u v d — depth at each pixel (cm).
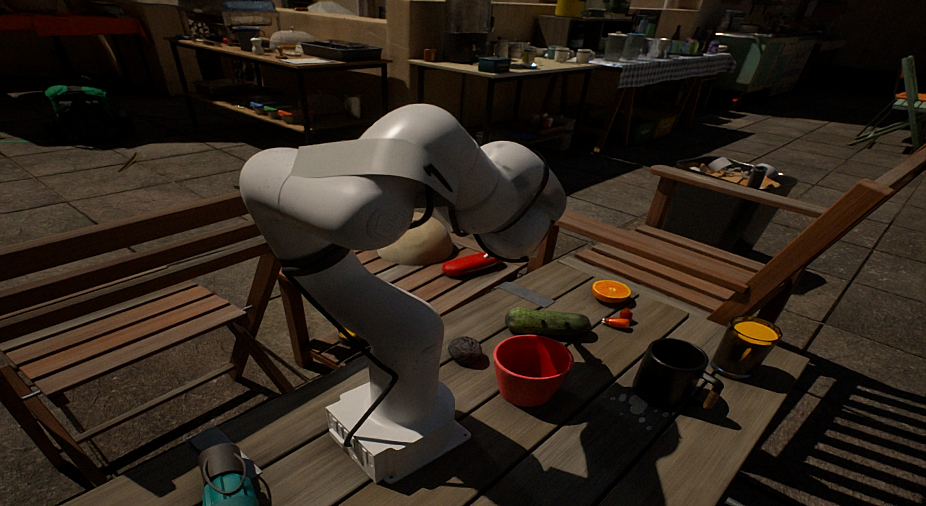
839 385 154.5
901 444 134.7
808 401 147.5
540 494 62.4
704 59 392.7
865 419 142.2
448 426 64.8
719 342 92.5
